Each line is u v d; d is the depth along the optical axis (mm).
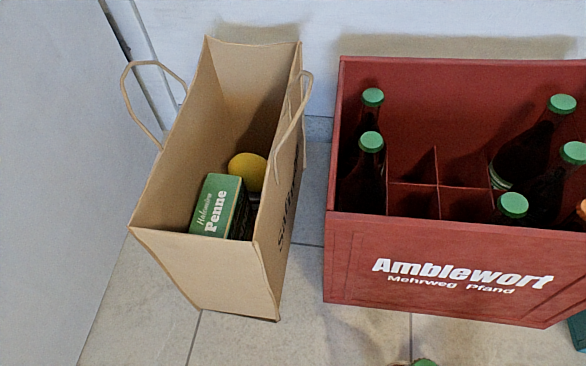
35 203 532
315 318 670
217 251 461
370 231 451
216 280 543
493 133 654
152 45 731
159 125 895
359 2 602
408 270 533
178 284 589
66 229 595
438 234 437
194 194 624
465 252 470
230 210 564
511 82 569
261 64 628
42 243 550
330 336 654
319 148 856
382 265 531
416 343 642
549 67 544
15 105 492
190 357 650
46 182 548
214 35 692
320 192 798
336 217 441
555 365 619
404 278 555
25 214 518
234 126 761
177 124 528
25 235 520
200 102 593
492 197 635
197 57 738
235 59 625
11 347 521
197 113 585
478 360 625
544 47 619
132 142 759
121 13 668
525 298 557
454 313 636
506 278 512
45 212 551
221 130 714
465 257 481
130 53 736
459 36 623
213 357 648
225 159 746
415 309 645
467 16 595
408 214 734
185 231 598
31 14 510
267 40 683
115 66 688
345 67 581
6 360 517
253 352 648
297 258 727
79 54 597
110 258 715
